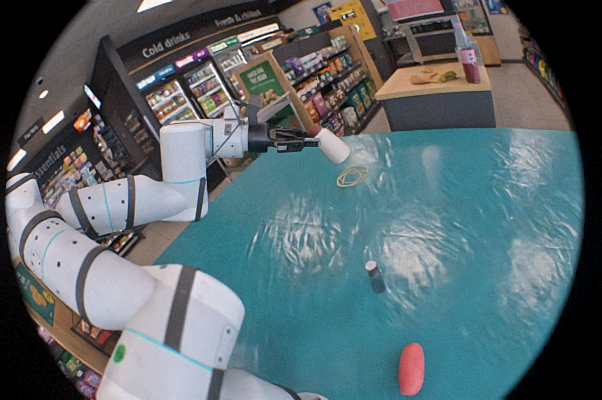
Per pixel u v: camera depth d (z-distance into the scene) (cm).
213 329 22.1
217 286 25.0
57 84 215.2
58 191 397.8
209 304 23.3
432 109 109.2
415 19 116.1
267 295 73.8
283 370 51.5
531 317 31.2
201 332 21.0
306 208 100.9
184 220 53.3
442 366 36.3
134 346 17.3
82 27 149.4
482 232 55.0
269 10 505.0
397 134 115.5
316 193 106.1
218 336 22.2
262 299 73.3
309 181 116.4
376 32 391.7
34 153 345.0
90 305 19.8
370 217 81.0
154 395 14.3
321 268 73.5
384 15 402.6
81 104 390.2
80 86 300.6
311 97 250.1
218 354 21.3
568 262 31.9
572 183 43.2
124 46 292.7
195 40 386.8
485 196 62.8
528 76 239.8
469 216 61.2
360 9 358.4
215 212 135.0
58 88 228.7
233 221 118.4
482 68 97.8
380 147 112.7
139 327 19.0
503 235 50.3
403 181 87.1
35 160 360.9
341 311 59.0
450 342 39.5
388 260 64.8
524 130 72.5
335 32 308.0
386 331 49.3
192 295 22.9
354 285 63.6
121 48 289.7
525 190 54.8
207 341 20.9
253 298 75.0
